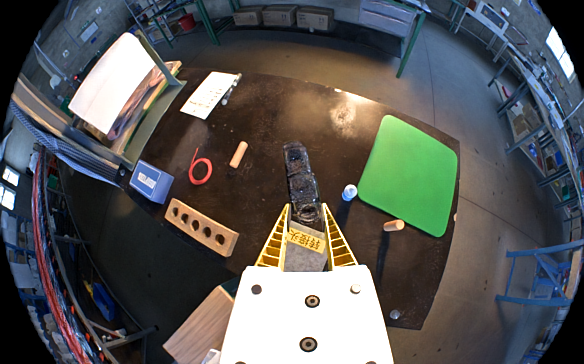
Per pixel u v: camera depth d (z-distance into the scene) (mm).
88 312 781
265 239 420
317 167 462
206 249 420
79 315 343
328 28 1593
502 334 585
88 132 764
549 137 700
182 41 2176
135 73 372
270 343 61
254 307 79
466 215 1108
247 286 91
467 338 747
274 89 550
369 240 402
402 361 816
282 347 59
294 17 1635
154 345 921
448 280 981
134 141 548
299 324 70
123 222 1299
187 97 583
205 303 384
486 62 1746
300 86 546
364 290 85
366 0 903
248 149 491
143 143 537
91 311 795
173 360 883
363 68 1593
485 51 1900
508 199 1074
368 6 965
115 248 1223
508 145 1240
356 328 66
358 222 417
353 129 487
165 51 2162
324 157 469
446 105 1424
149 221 1284
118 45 260
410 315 333
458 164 435
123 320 820
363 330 64
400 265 377
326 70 1601
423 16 799
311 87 542
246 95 552
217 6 1801
